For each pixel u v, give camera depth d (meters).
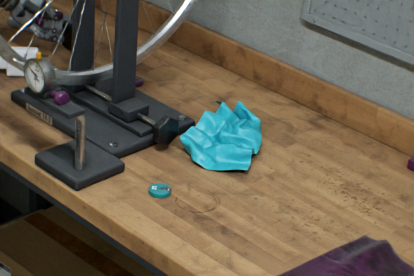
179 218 1.627
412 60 1.820
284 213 1.668
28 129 1.855
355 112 1.954
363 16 1.875
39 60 1.596
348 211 1.692
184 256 1.531
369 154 1.884
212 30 2.195
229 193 1.711
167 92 2.051
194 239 1.575
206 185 1.729
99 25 2.349
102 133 1.820
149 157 1.800
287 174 1.788
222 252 1.550
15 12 2.074
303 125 1.969
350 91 1.975
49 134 1.845
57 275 2.243
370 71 1.923
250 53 2.113
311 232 1.623
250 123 1.870
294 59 2.057
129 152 1.794
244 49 2.122
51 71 1.597
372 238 1.622
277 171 1.795
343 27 1.918
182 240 1.570
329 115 2.005
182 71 2.152
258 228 1.620
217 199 1.690
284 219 1.651
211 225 1.616
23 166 1.760
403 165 1.856
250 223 1.632
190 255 1.535
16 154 1.769
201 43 2.214
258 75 2.116
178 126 1.813
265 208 1.677
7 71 2.041
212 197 1.695
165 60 2.197
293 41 2.044
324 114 2.014
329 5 1.927
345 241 1.607
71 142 1.780
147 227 1.594
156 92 2.046
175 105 2.000
